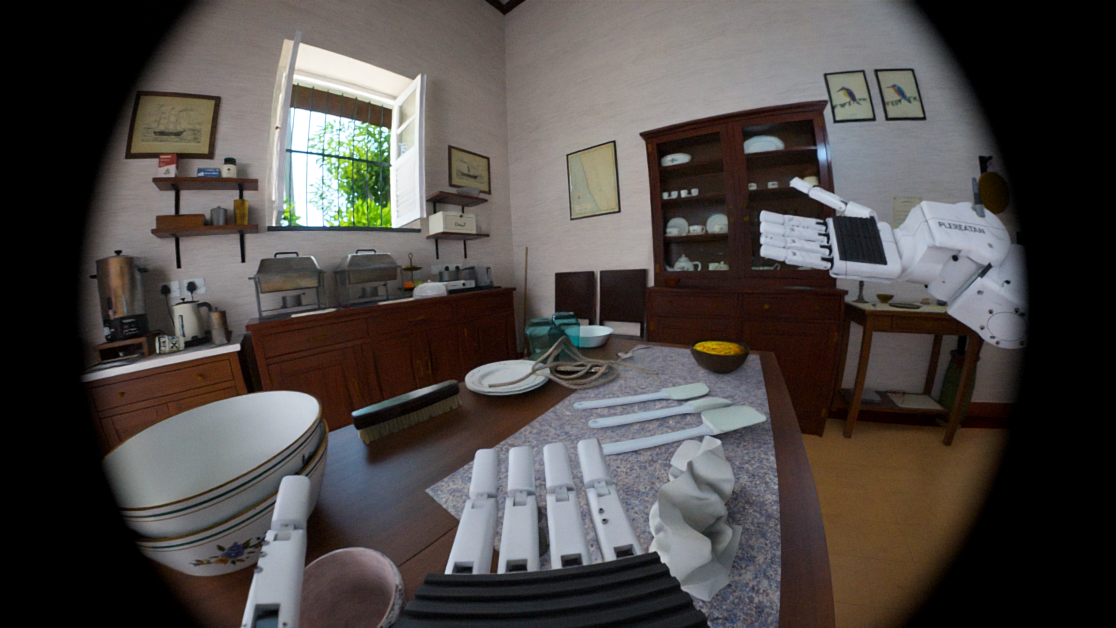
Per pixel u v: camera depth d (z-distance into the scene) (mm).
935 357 965
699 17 1518
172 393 642
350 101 2133
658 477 273
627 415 402
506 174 2863
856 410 1088
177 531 79
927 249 165
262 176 1175
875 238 221
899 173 1024
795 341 1264
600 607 50
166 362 623
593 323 2427
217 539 96
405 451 339
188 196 858
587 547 88
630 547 86
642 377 564
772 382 462
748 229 1461
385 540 196
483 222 2653
